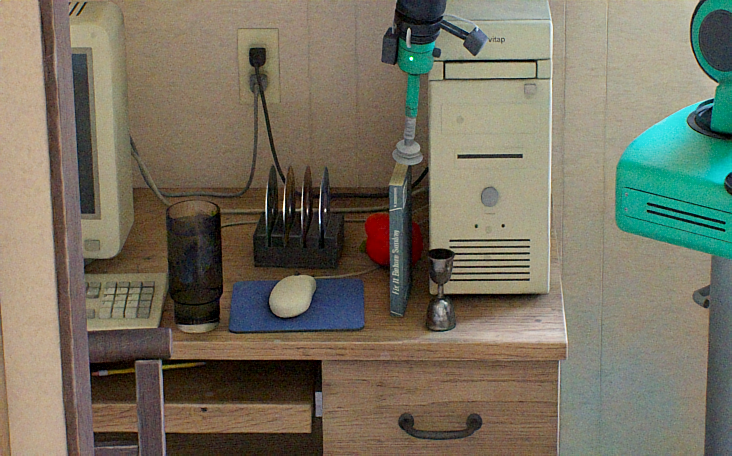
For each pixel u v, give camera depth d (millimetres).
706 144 2625
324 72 3557
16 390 1828
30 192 1774
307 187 3309
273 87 3563
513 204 3120
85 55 3100
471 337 3060
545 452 3104
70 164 1794
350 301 3170
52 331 1810
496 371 3069
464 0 3149
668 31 3510
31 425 1837
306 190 3298
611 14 3506
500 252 3143
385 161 3599
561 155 3582
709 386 3405
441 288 3080
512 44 3048
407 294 3168
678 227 2543
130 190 3249
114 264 3322
